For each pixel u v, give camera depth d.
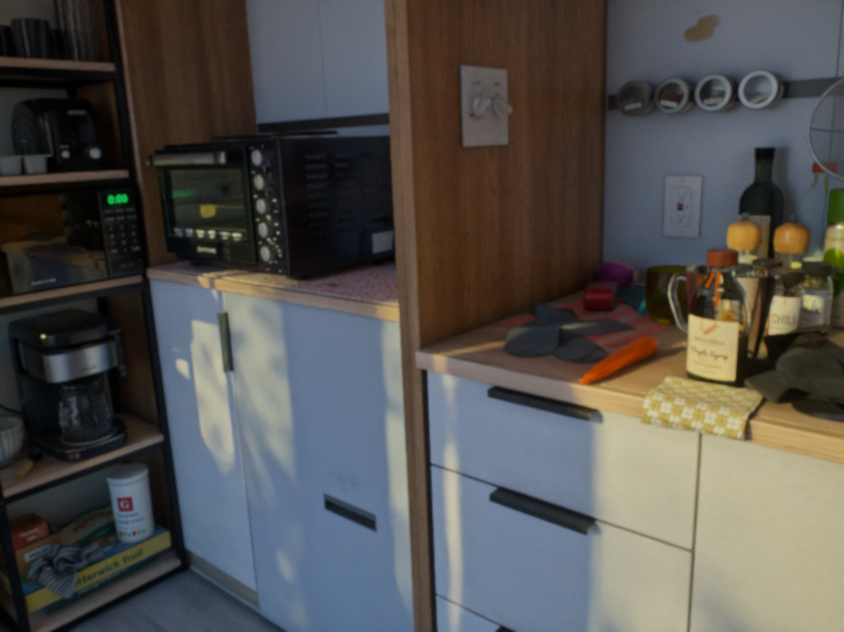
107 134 1.906
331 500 1.565
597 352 0.970
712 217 1.286
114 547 1.981
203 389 1.833
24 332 1.799
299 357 1.537
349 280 1.571
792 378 0.757
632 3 1.302
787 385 0.745
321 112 1.898
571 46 1.250
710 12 1.217
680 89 1.268
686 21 1.246
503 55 1.099
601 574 0.902
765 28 1.167
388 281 1.541
